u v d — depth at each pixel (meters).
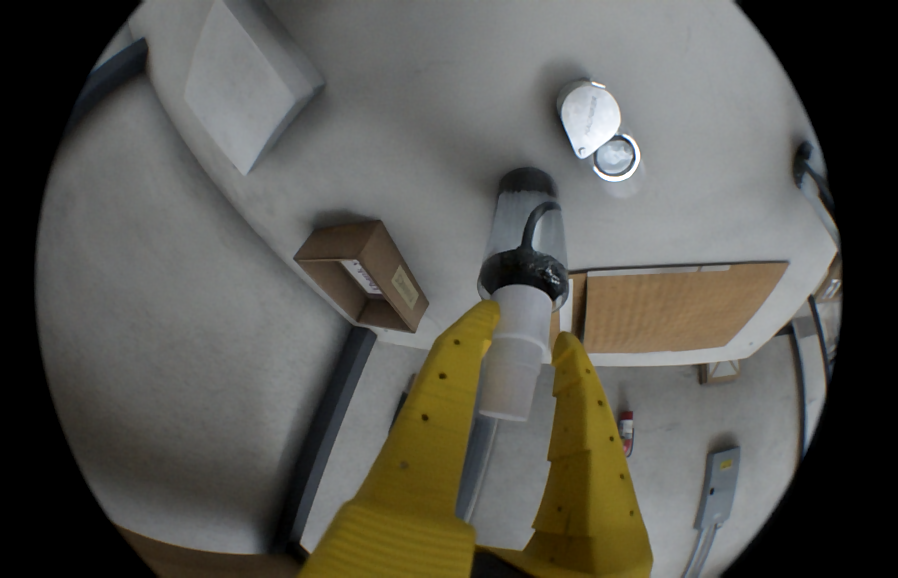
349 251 0.168
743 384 0.756
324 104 0.108
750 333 0.112
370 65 0.086
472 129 0.105
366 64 0.086
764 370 0.613
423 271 0.220
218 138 0.103
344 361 0.386
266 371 0.277
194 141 0.143
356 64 0.086
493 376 0.066
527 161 0.110
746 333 0.116
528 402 0.061
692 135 0.056
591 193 0.110
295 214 0.205
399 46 0.076
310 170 0.155
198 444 0.154
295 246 0.257
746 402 0.646
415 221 0.171
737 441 0.528
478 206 0.145
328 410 0.332
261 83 0.071
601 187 0.104
